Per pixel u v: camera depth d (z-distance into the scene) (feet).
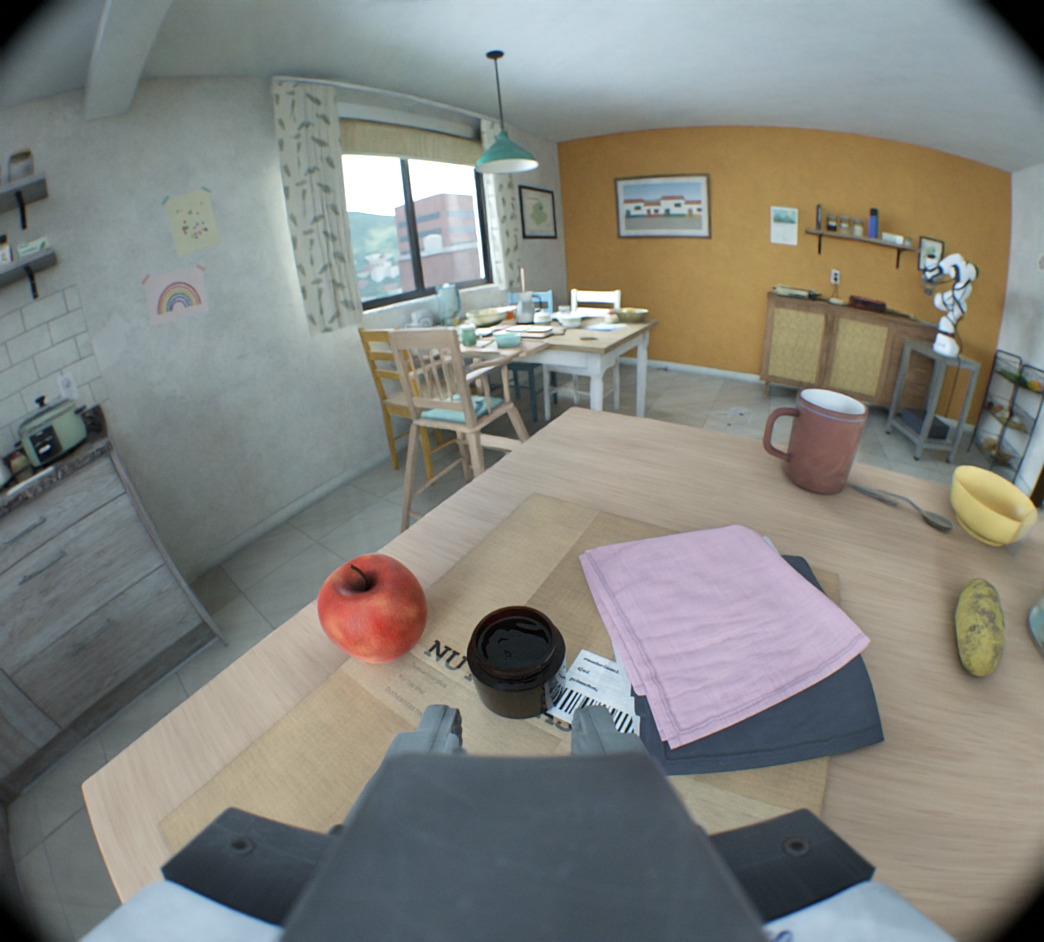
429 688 0.752
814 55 3.312
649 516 1.212
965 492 0.848
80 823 1.693
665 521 1.182
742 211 8.995
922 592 0.746
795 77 4.291
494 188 8.352
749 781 0.501
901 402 7.604
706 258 10.304
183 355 4.611
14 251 2.013
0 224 1.681
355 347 7.233
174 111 3.024
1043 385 3.973
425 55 4.555
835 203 7.338
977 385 6.746
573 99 7.105
